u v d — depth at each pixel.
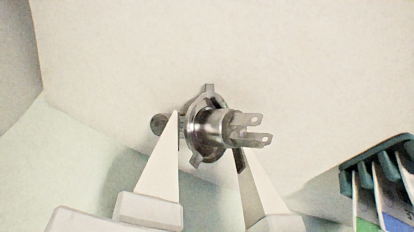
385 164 0.128
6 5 0.113
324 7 0.084
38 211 0.147
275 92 0.129
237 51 0.114
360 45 0.092
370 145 0.146
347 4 0.080
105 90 0.159
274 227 0.086
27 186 0.152
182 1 0.098
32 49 0.152
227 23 0.103
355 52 0.096
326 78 0.113
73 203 0.166
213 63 0.123
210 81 0.133
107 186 0.192
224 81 0.131
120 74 0.143
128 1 0.101
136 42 0.121
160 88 0.146
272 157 0.182
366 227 0.140
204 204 0.232
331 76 0.111
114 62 0.136
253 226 0.096
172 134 0.114
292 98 0.130
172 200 0.080
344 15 0.084
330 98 0.122
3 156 0.154
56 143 0.186
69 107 0.189
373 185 0.138
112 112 0.179
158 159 0.095
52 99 0.187
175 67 0.130
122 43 0.123
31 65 0.161
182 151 0.202
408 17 0.077
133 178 0.210
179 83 0.139
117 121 0.188
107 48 0.128
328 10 0.085
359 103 0.119
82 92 0.167
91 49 0.130
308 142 0.158
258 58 0.114
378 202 0.128
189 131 0.116
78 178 0.181
